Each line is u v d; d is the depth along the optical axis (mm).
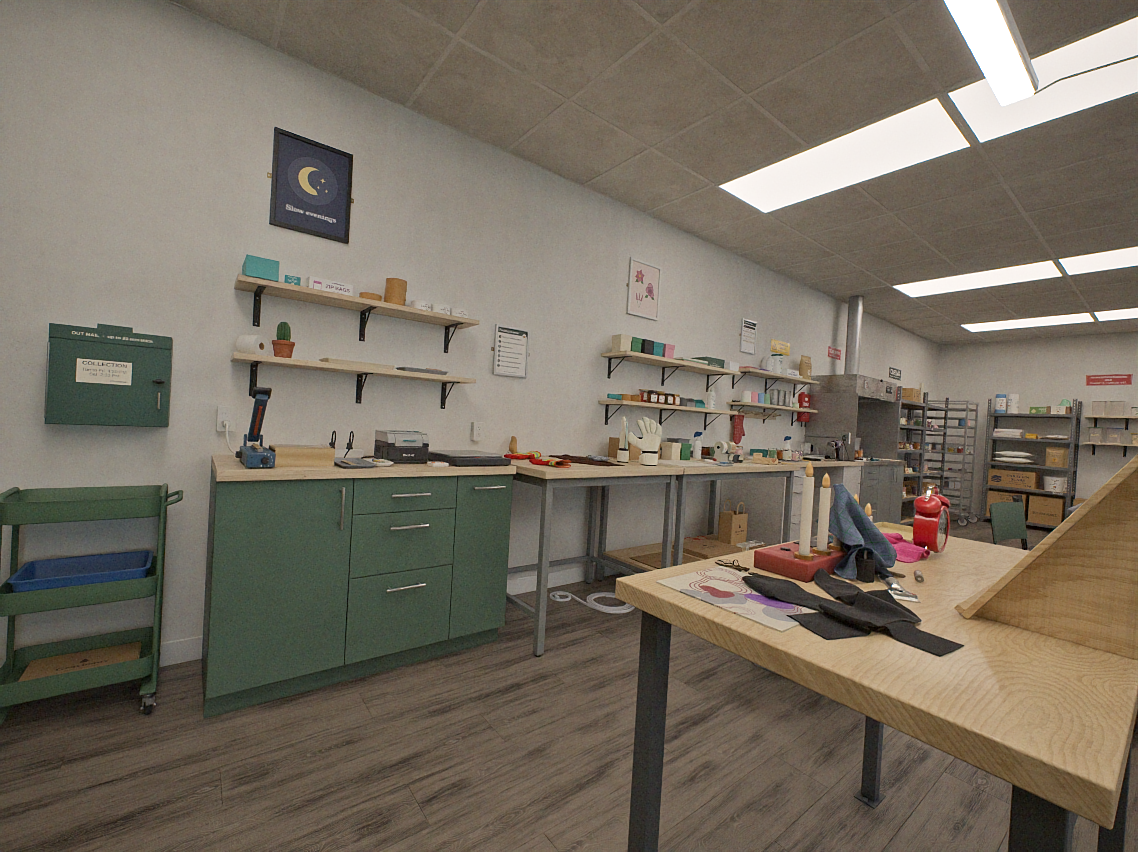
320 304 2363
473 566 2286
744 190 3222
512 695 1984
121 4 1890
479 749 1652
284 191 2240
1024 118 2357
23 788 1381
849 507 1025
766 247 4227
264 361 2055
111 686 1887
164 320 2010
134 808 1335
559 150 2897
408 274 2618
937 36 1926
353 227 2439
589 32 2007
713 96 2349
